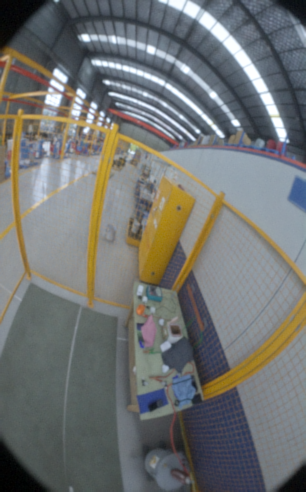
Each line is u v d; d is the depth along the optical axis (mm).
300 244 456
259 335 616
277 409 242
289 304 466
